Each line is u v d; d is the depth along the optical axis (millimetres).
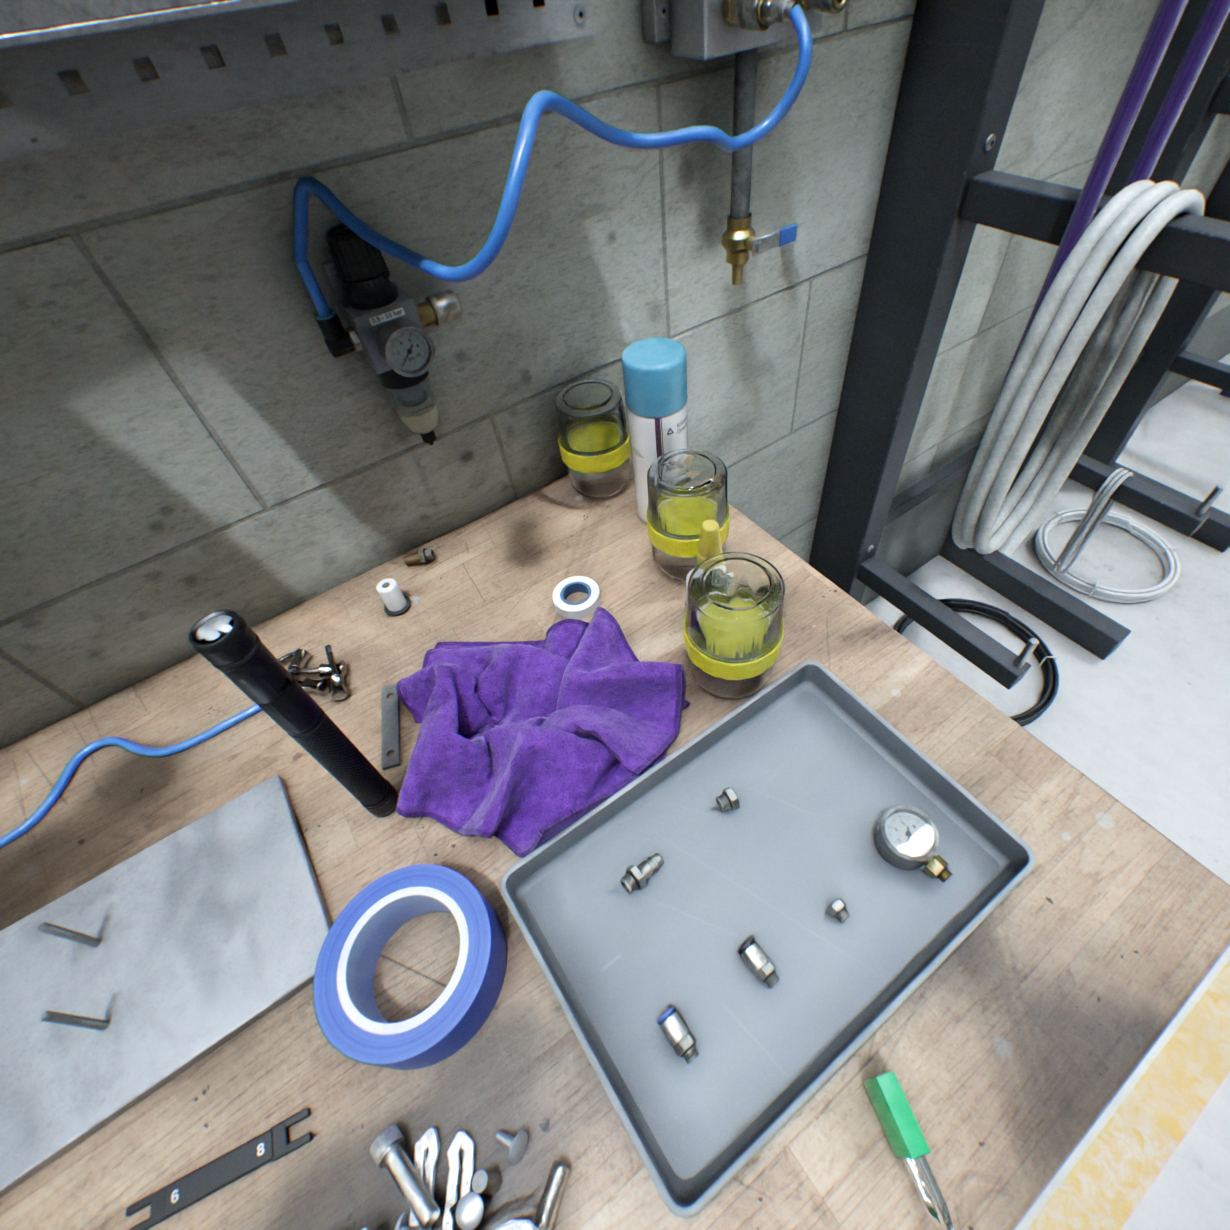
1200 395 2261
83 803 551
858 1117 375
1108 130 588
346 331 531
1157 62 544
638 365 580
